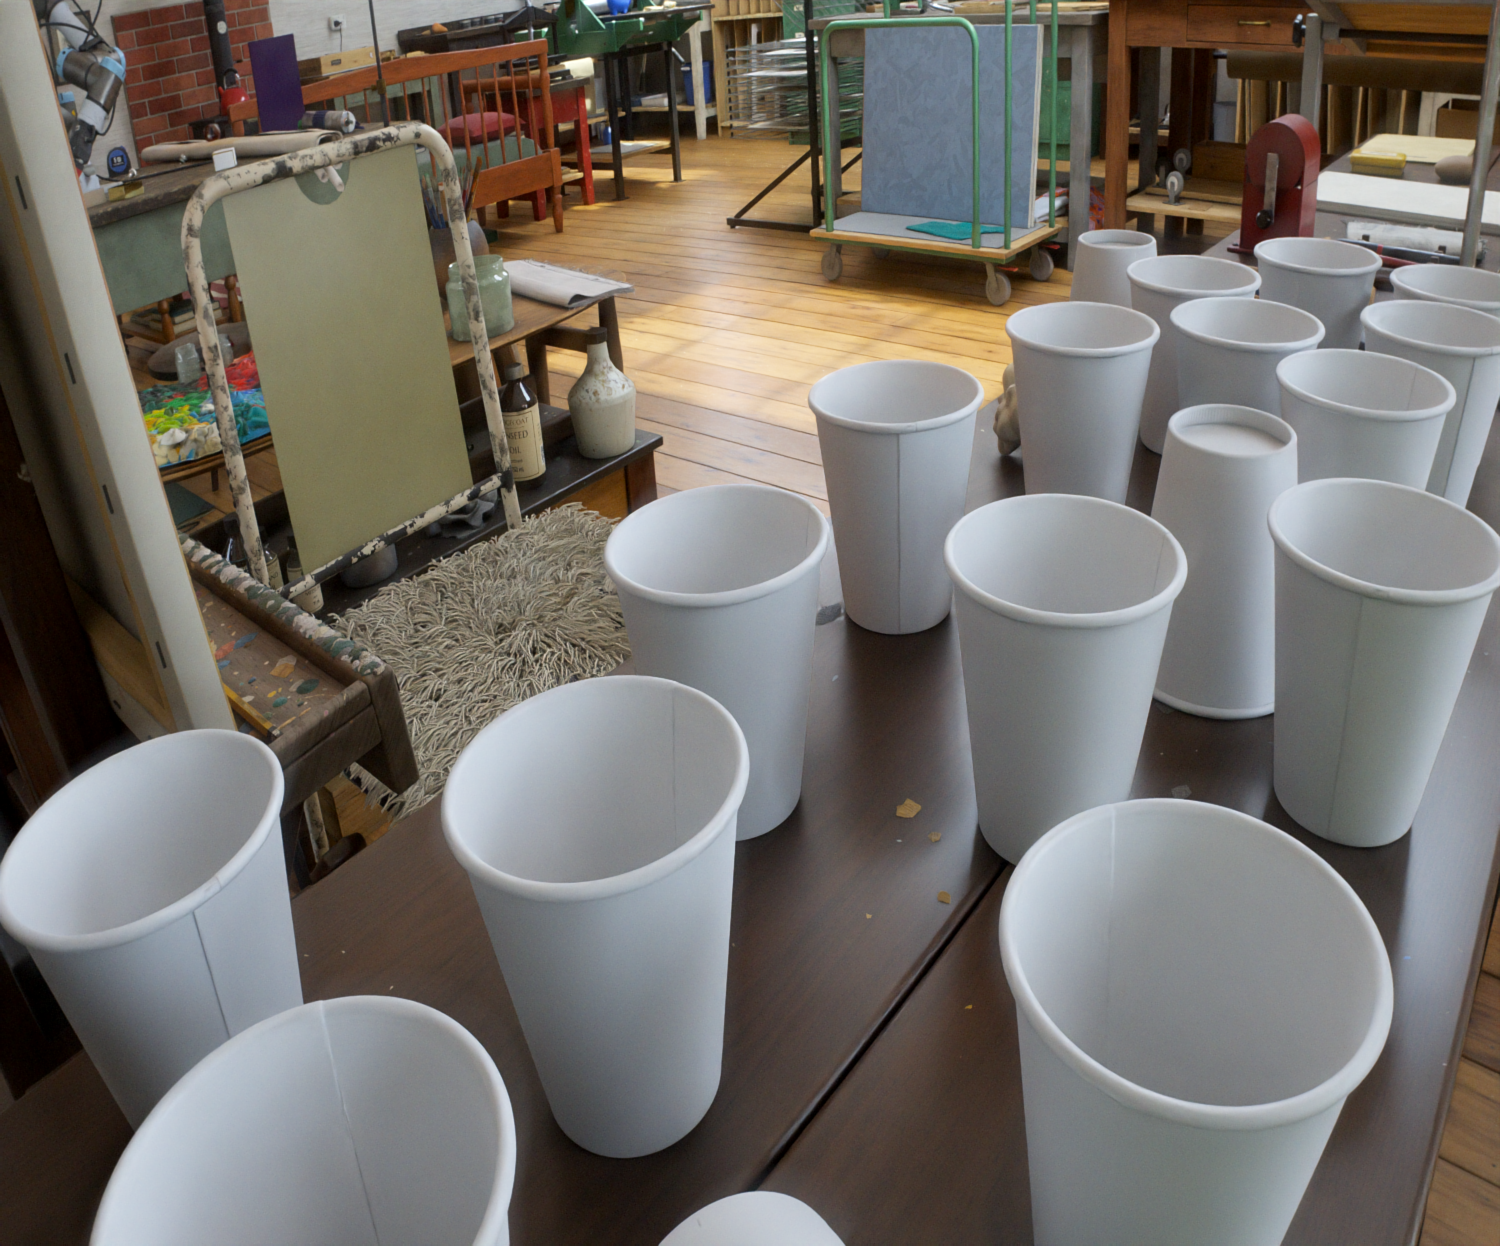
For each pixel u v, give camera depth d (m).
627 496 2.067
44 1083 0.357
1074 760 0.377
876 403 0.579
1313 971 0.248
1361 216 1.270
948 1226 0.295
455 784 0.307
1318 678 0.378
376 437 1.314
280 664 0.707
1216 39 3.609
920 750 0.475
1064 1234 0.245
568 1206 0.311
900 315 3.921
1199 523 0.457
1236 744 0.455
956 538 0.404
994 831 0.412
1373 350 0.579
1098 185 4.541
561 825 0.350
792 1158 0.318
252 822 0.342
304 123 2.940
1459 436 0.558
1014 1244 0.288
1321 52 2.143
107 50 2.440
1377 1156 0.292
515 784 0.336
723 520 0.461
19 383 0.583
